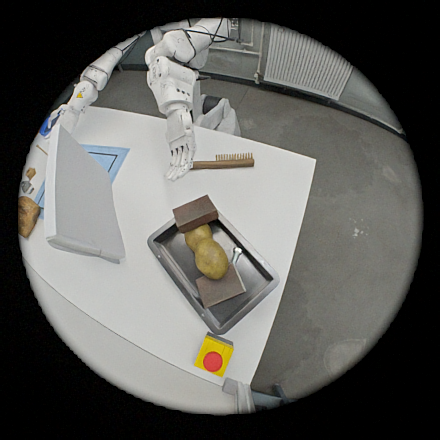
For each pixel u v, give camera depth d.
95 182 0.472
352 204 1.381
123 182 0.580
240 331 0.413
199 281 0.417
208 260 0.364
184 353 0.398
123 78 2.194
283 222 0.508
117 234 0.489
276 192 0.544
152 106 1.903
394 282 1.138
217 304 0.424
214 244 0.381
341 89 1.451
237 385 0.348
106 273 0.474
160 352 0.400
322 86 1.518
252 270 0.450
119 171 0.598
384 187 1.427
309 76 1.480
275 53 1.407
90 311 0.437
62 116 0.563
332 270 1.206
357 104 1.616
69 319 0.360
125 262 0.484
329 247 1.266
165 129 0.660
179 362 0.391
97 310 0.438
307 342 1.049
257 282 0.439
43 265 0.485
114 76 2.246
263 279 0.441
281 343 1.057
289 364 1.006
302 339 1.058
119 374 0.269
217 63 1.825
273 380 0.974
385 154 1.561
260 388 0.959
